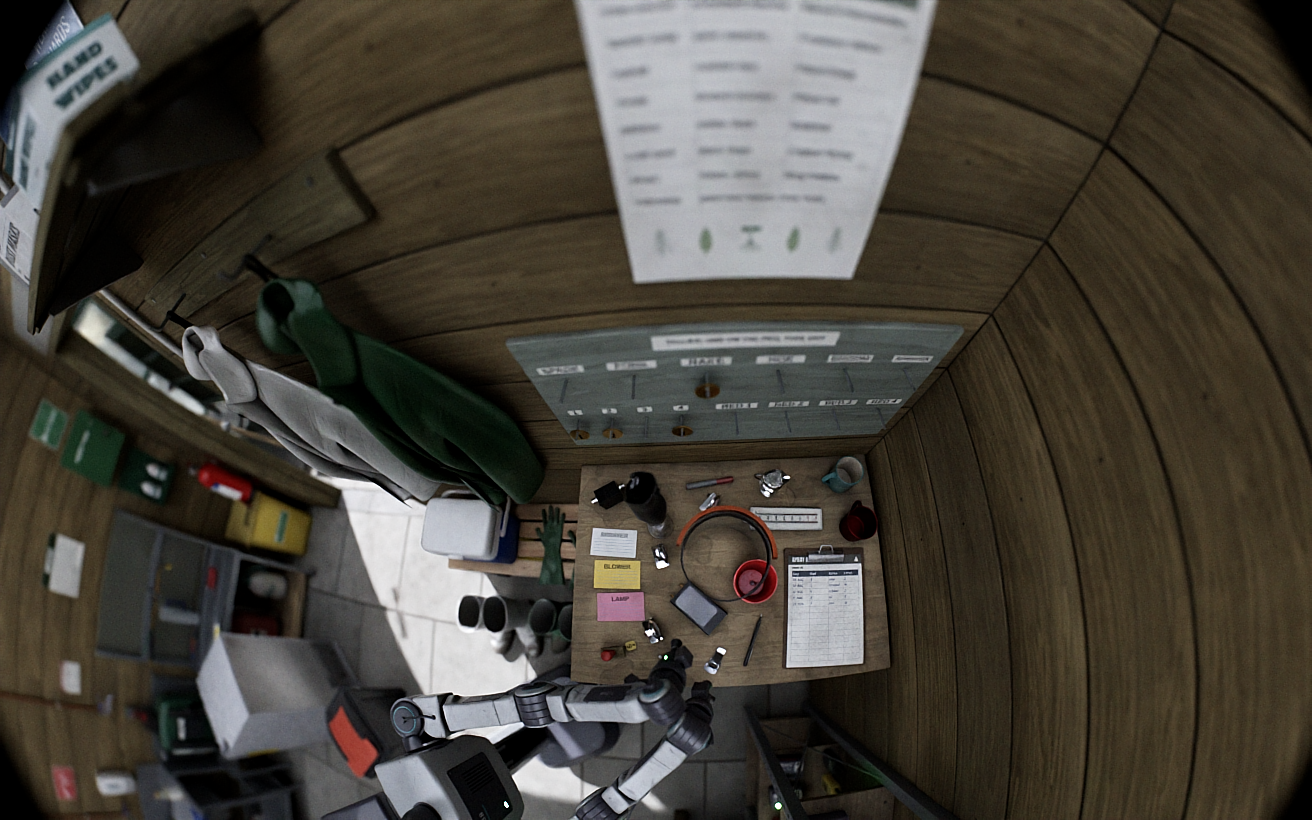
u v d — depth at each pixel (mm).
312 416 660
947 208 347
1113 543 261
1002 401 493
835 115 273
